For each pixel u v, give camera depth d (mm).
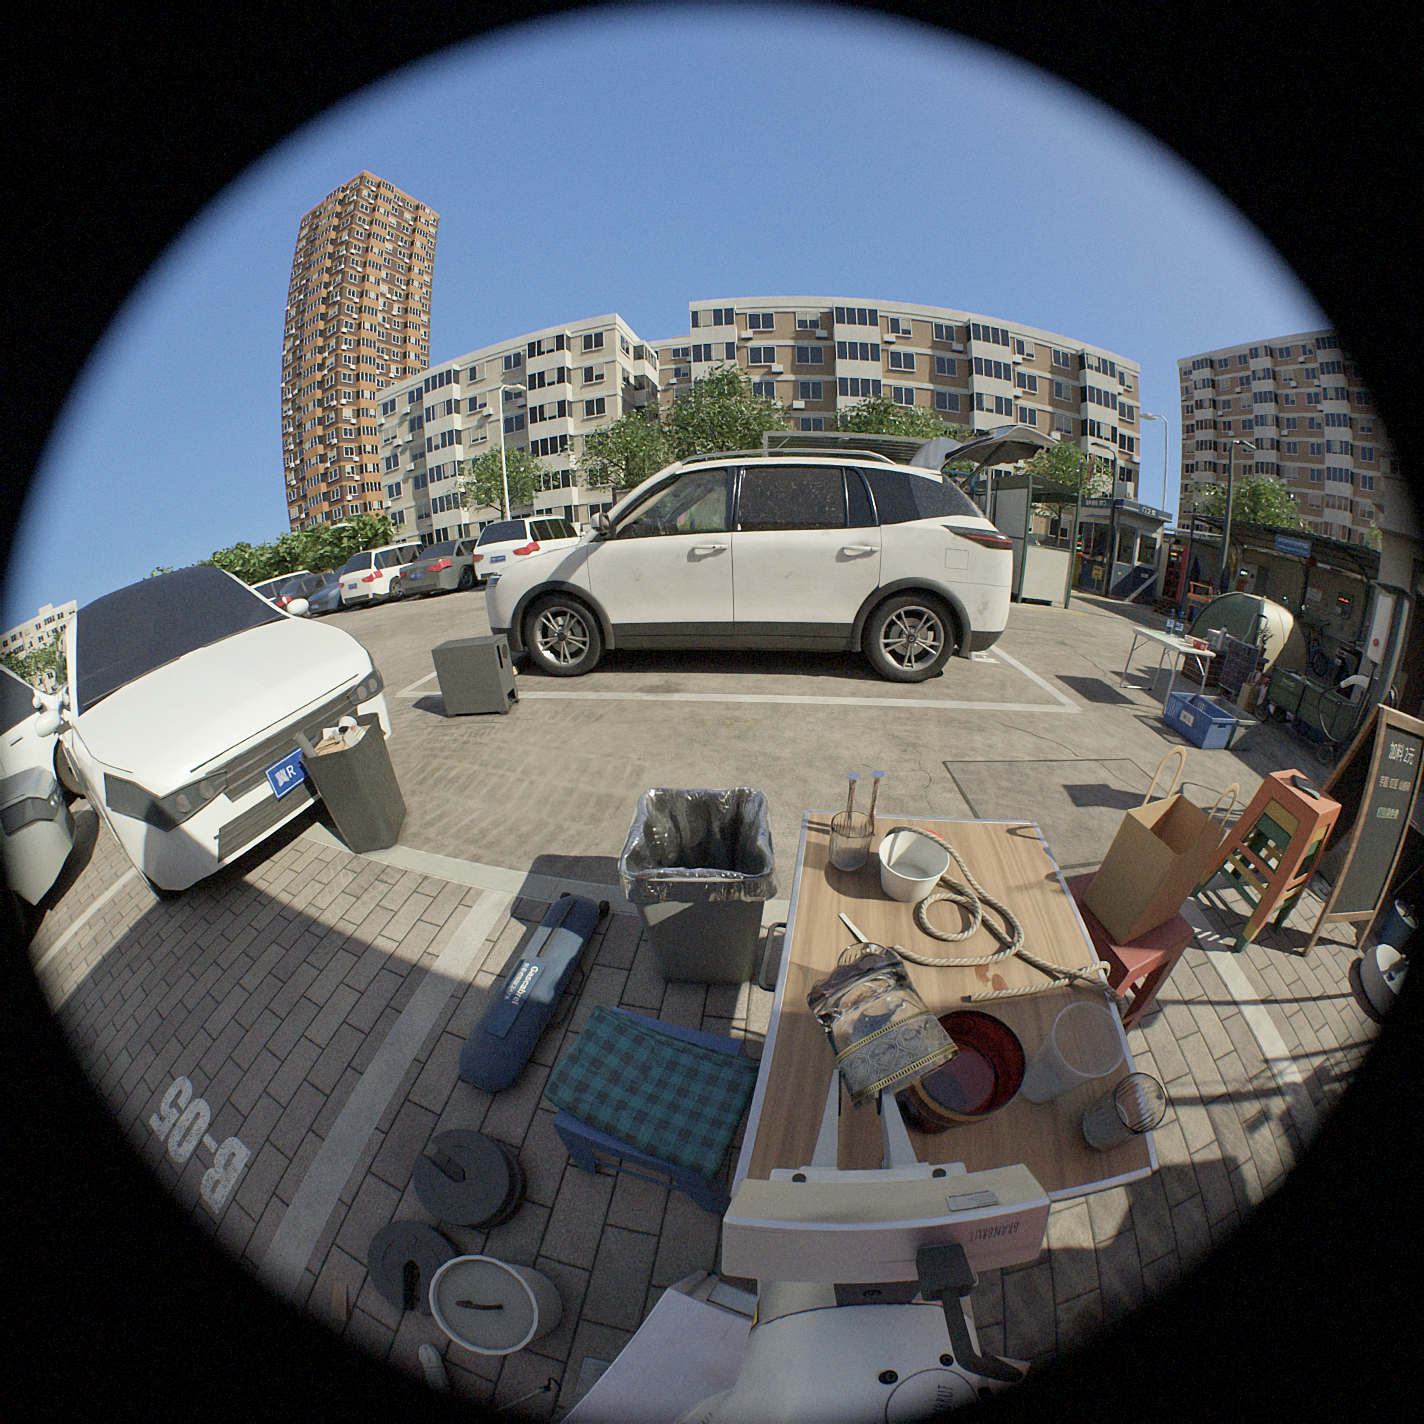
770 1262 62
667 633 3160
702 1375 111
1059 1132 279
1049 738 2240
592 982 1079
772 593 2950
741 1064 599
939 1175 109
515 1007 896
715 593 2997
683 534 2855
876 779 759
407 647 4932
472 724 2663
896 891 654
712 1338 153
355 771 1351
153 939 756
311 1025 771
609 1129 481
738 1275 61
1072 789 1762
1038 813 1635
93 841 1040
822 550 2756
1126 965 541
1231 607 3651
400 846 1556
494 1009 893
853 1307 53
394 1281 247
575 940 1132
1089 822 1530
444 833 1655
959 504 2648
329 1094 611
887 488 2798
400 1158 533
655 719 2646
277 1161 381
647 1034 650
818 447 7142
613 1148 471
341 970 974
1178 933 556
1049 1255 301
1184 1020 657
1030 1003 449
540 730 2553
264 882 1233
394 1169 503
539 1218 493
